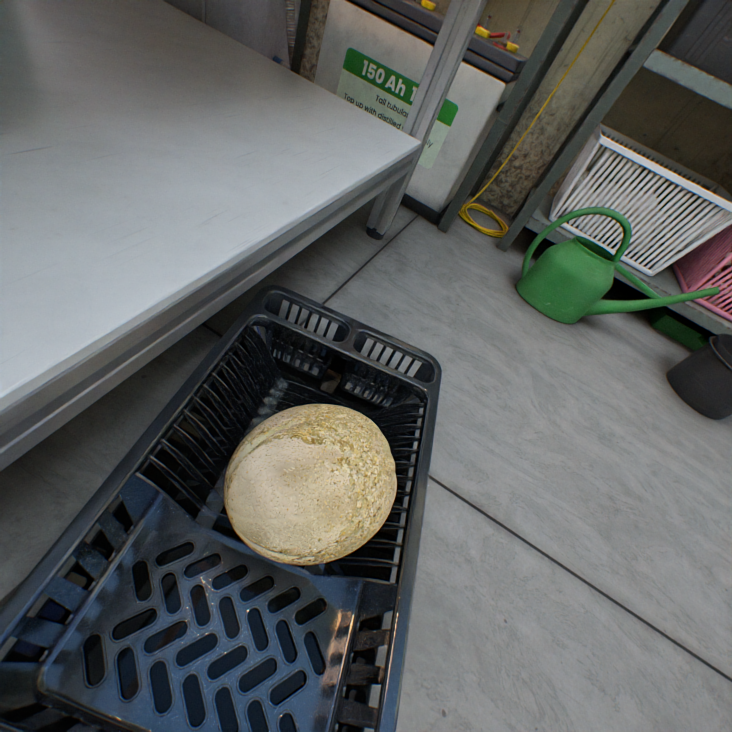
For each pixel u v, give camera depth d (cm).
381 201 84.3
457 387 66.2
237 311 61.0
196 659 32.1
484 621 42.5
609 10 95.1
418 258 91.6
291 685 33.5
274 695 32.8
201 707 30.9
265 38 117.5
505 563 47.8
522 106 112.2
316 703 32.8
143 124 42.6
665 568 55.4
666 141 103.9
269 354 50.2
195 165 40.5
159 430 34.4
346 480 30.4
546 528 53.2
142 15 68.3
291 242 44.3
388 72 93.8
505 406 67.0
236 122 51.2
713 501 68.6
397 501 46.7
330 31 94.6
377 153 61.2
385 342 53.0
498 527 50.8
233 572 37.6
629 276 85.1
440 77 66.1
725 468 76.4
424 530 47.2
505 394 69.2
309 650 35.6
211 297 34.5
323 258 78.6
